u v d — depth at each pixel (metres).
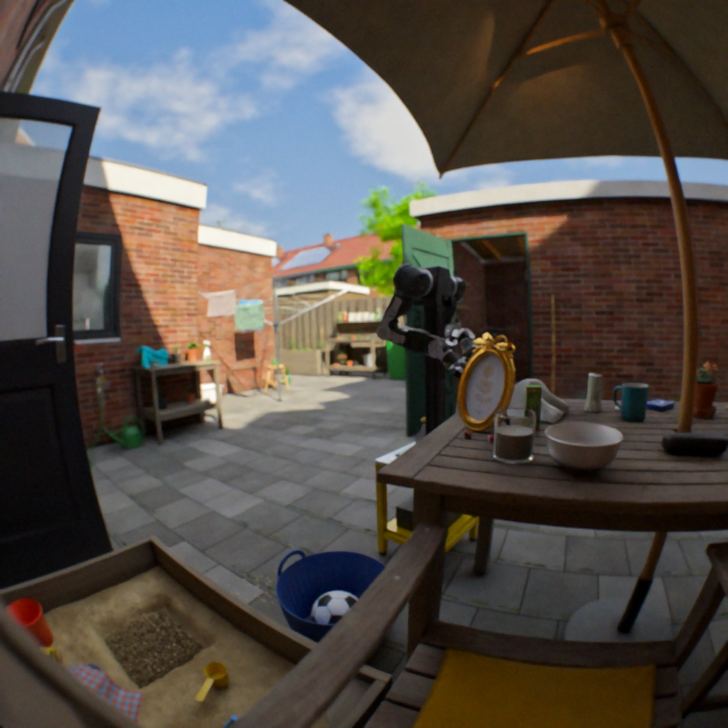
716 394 2.339
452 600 1.083
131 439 2.743
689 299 0.586
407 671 0.441
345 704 0.486
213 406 3.497
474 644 0.478
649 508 0.374
